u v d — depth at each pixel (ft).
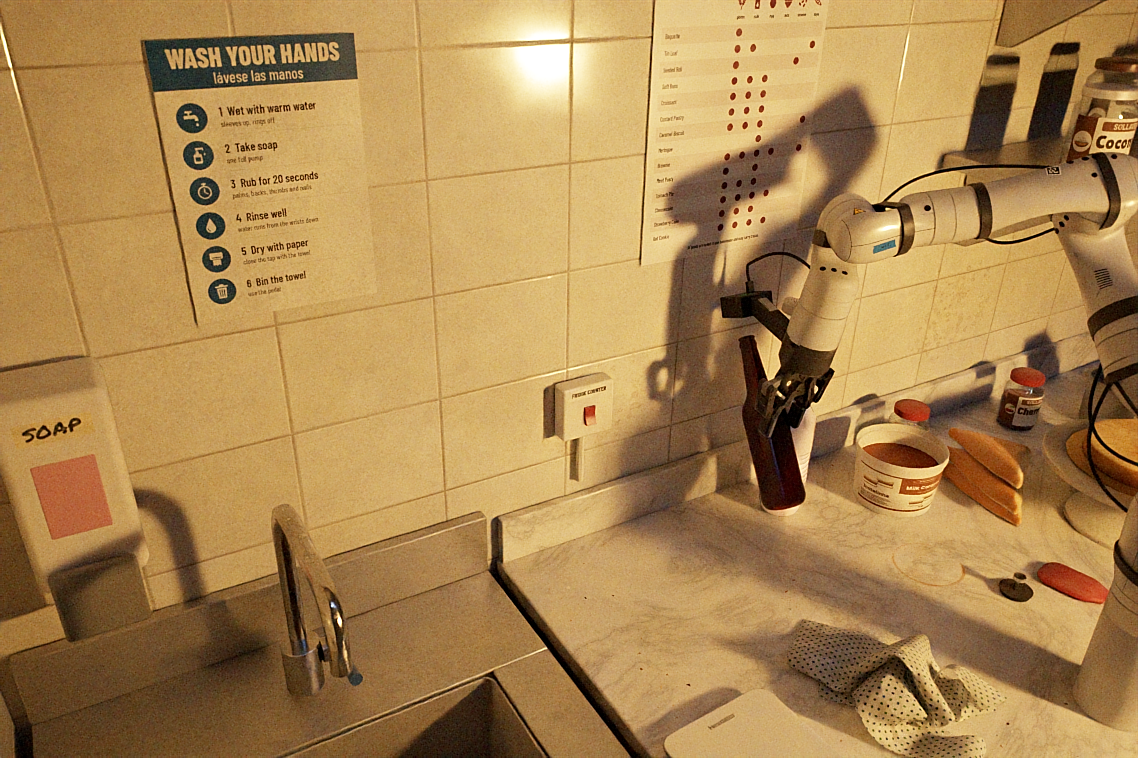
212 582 3.791
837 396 5.437
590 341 4.290
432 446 4.076
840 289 3.870
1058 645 4.056
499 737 3.936
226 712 3.641
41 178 2.874
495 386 4.116
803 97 4.318
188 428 3.461
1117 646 3.512
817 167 4.574
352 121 3.283
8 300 2.969
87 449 2.974
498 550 4.546
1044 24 4.602
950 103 4.878
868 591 4.368
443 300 3.795
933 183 5.079
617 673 3.863
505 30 3.448
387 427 3.913
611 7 3.633
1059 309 6.313
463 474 4.232
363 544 4.106
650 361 4.541
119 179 2.988
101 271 3.076
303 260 3.403
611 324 4.313
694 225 4.302
